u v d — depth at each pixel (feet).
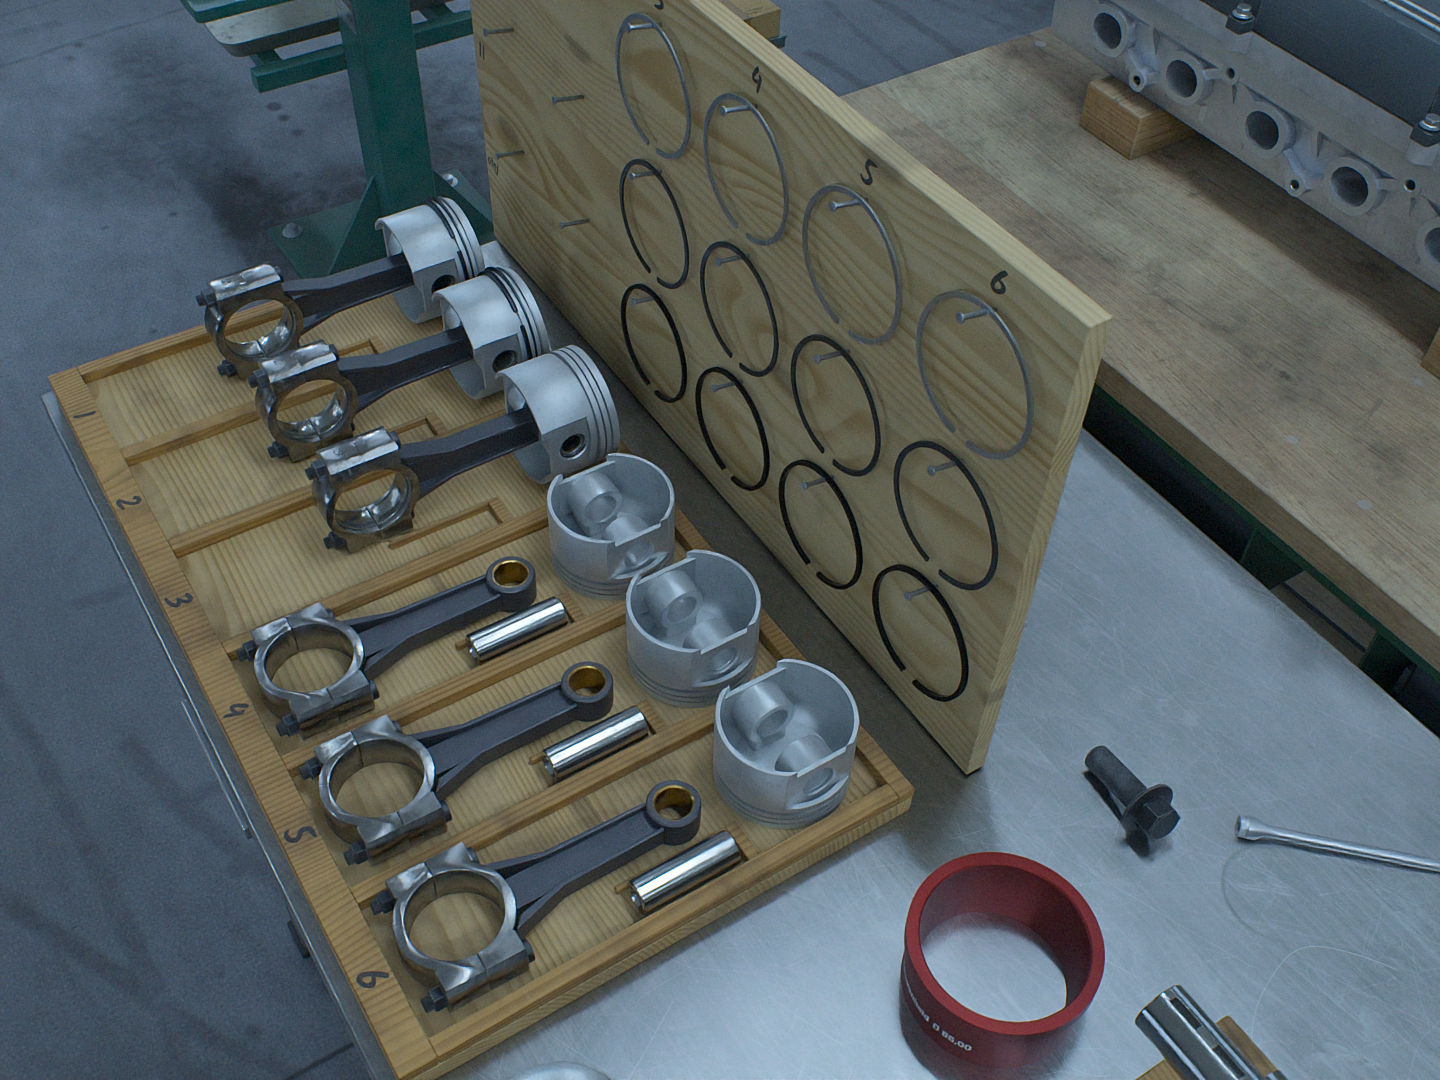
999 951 2.798
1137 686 3.229
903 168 2.433
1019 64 4.788
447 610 3.195
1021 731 3.140
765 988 2.736
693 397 3.490
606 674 3.061
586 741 2.950
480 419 3.625
